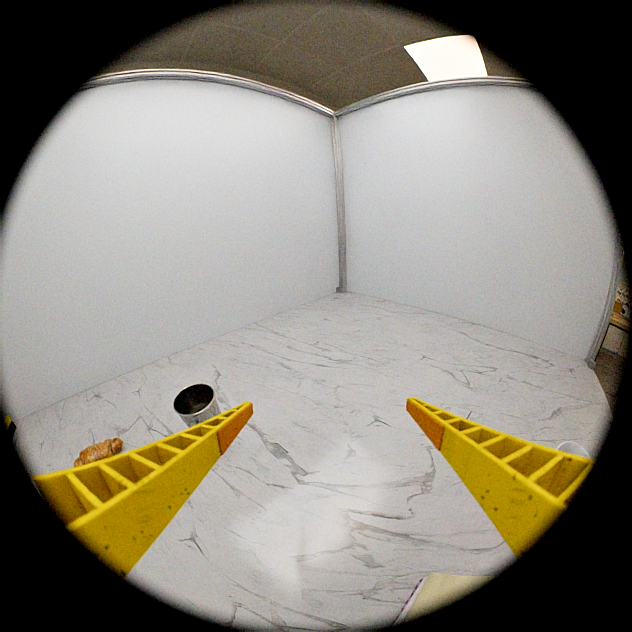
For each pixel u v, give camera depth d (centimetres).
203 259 59.1
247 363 53.8
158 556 8.6
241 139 52.7
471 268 59.6
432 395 36.9
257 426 34.2
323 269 98.7
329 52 65.4
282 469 25.9
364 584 8.4
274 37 46.8
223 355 57.8
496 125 28.8
